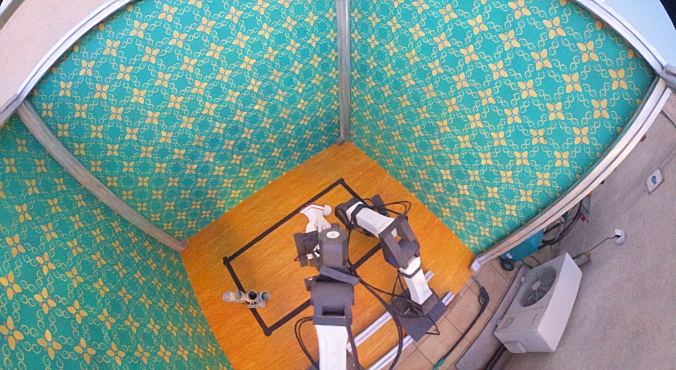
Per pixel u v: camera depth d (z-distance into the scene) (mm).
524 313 1008
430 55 538
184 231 941
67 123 279
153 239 761
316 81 871
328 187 1121
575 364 416
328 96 981
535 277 1236
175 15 349
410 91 703
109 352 225
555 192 407
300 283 874
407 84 693
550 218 425
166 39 384
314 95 924
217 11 421
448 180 803
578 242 1156
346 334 328
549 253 1487
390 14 533
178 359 440
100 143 413
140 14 273
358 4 589
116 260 447
